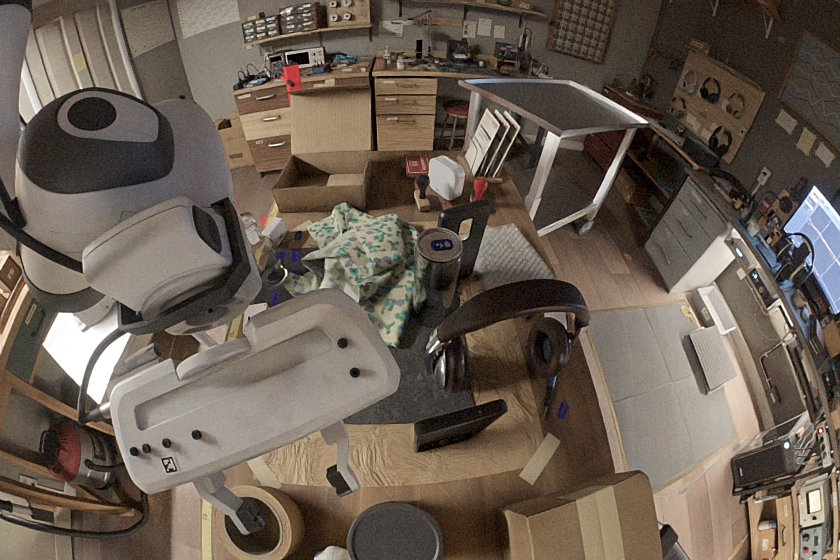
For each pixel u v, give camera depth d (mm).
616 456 988
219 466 118
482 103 2380
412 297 461
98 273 76
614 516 193
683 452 936
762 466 581
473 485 308
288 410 141
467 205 371
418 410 369
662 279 1647
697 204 1258
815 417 359
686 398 1120
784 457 464
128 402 109
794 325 582
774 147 847
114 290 89
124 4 727
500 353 427
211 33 1522
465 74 1651
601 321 1446
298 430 139
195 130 159
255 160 2021
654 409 1109
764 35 556
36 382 537
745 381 1116
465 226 598
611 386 1209
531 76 1739
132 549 495
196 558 601
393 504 230
